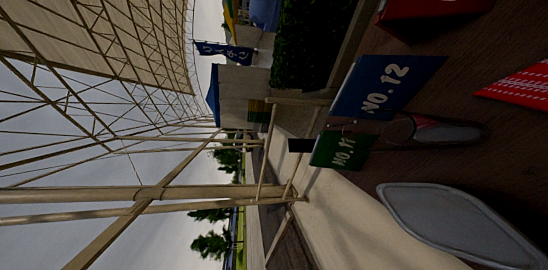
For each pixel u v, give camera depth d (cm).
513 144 13.4
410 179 21.3
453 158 17.1
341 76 75.8
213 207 201.0
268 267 329.1
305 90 115.5
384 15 16.7
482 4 15.0
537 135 12.3
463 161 16.3
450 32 18.0
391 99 22.3
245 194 190.8
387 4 16.4
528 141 12.7
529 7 13.0
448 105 17.8
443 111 18.2
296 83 84.9
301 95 116.6
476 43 15.9
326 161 31.0
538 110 12.1
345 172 34.6
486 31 15.3
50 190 170.5
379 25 18.1
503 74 14.1
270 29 152.7
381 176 25.7
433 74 19.4
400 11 16.4
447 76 18.0
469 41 16.4
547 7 12.2
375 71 20.4
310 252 147.8
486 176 14.8
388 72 20.2
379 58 19.4
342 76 75.9
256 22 156.8
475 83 15.8
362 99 23.1
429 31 20.1
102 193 170.6
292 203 199.6
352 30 64.1
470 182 15.8
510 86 13.1
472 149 15.8
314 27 69.5
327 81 83.9
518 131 13.2
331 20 68.5
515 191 13.2
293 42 72.5
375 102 23.0
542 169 12.0
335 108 24.9
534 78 12.1
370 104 23.4
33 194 161.4
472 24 16.3
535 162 12.3
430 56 18.3
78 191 170.9
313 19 67.6
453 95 17.4
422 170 20.0
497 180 14.1
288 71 80.4
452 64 17.7
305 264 157.4
